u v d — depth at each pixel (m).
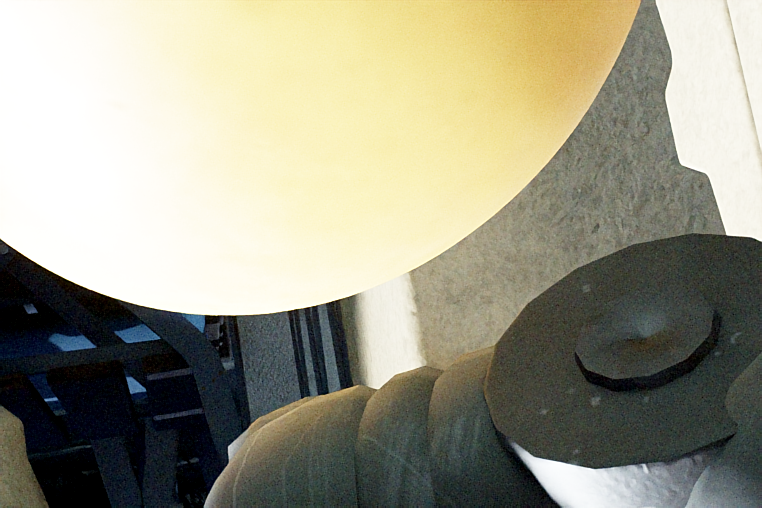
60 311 1.434
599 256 0.546
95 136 0.116
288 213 0.124
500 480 0.056
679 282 0.059
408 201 0.128
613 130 0.559
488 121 0.124
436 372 0.064
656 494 0.052
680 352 0.054
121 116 0.113
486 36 0.116
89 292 1.478
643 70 0.567
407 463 0.058
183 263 0.131
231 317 2.176
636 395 0.054
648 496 0.052
